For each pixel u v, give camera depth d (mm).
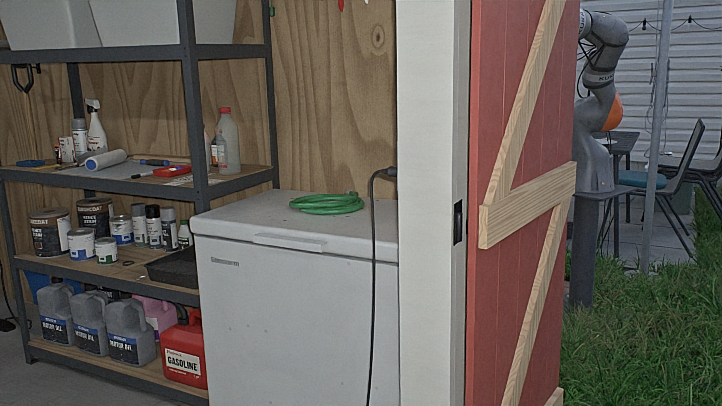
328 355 1827
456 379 1364
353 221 1863
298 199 2112
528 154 1417
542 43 1356
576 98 6294
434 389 1344
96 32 2393
